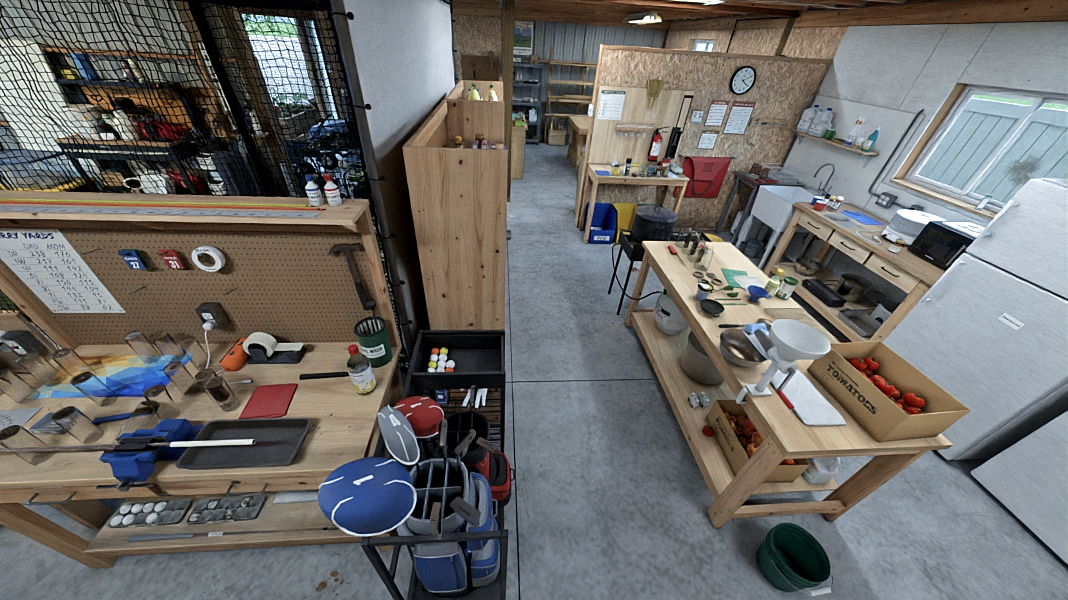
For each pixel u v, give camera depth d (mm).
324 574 1694
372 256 1403
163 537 1595
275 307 1559
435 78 2684
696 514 2002
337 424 1362
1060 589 1807
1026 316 1967
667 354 2748
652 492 2087
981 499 2161
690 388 2486
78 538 1540
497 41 7688
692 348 2449
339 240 1388
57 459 1201
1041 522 1954
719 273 2513
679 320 2775
